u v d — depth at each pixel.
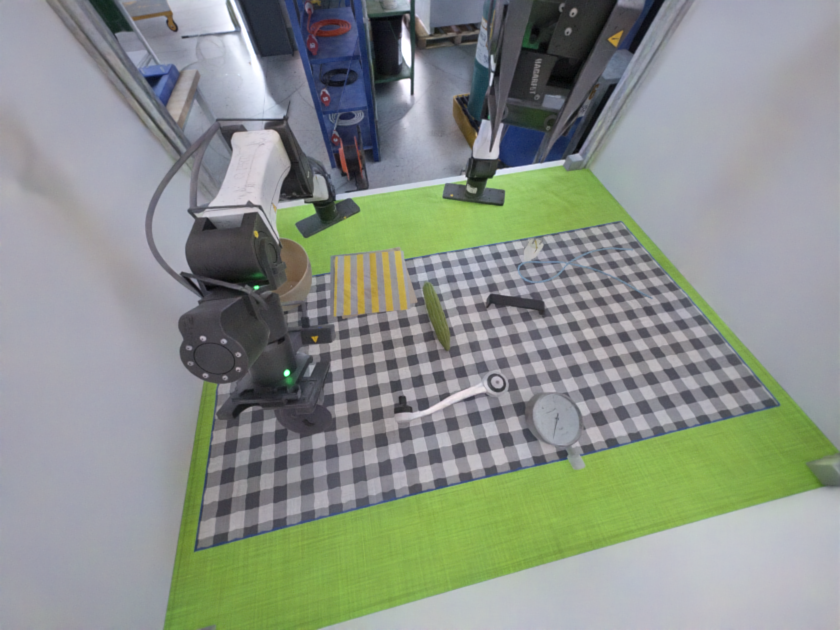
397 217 0.812
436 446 0.511
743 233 0.566
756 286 0.562
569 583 0.366
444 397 0.554
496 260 0.725
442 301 0.666
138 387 0.434
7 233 0.315
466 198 0.833
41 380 0.319
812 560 0.308
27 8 0.384
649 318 0.633
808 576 0.287
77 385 0.353
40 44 0.391
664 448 0.504
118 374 0.407
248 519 0.463
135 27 2.500
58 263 0.358
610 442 0.510
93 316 0.388
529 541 0.443
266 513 0.466
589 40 0.249
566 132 0.355
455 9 3.013
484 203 0.831
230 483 0.488
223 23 3.790
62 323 0.350
